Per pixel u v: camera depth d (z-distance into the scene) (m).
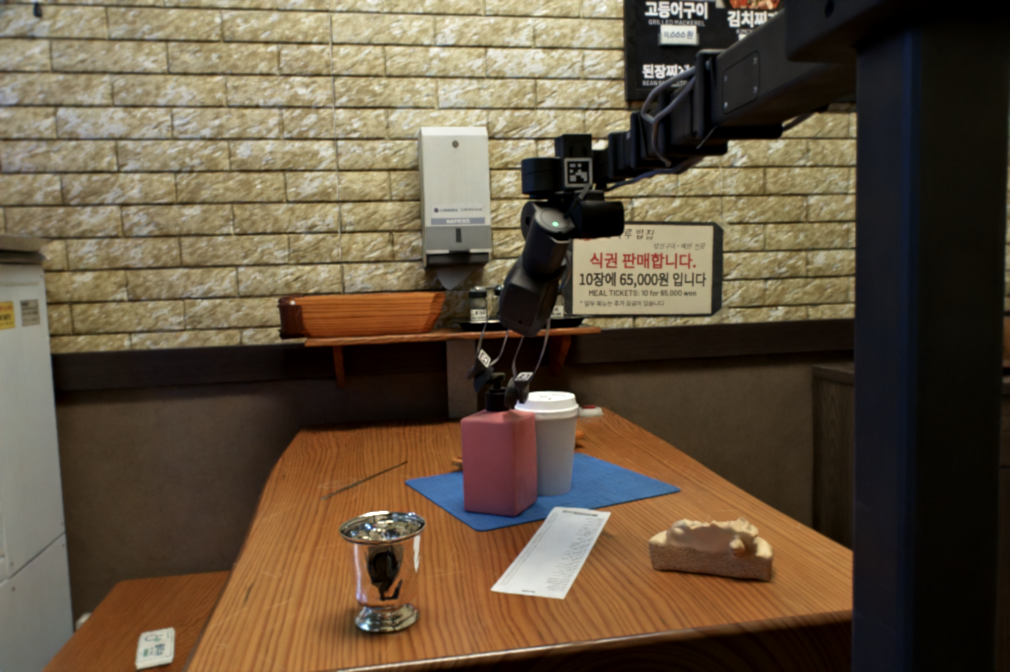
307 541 0.930
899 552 0.273
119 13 1.570
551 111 1.741
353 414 1.716
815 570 0.795
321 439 1.512
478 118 1.712
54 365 1.583
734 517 0.970
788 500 1.918
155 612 1.461
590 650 0.655
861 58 0.283
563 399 1.063
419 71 1.682
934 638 0.272
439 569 0.829
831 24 0.267
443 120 1.699
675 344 1.813
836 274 1.894
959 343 0.264
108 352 1.599
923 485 0.266
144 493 1.653
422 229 1.678
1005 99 0.259
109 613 1.463
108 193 1.593
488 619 0.706
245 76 1.628
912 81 0.257
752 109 0.456
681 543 0.800
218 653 0.658
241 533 1.695
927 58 0.254
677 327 1.810
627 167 0.745
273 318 1.670
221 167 1.628
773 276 1.866
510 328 0.913
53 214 1.579
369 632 0.686
